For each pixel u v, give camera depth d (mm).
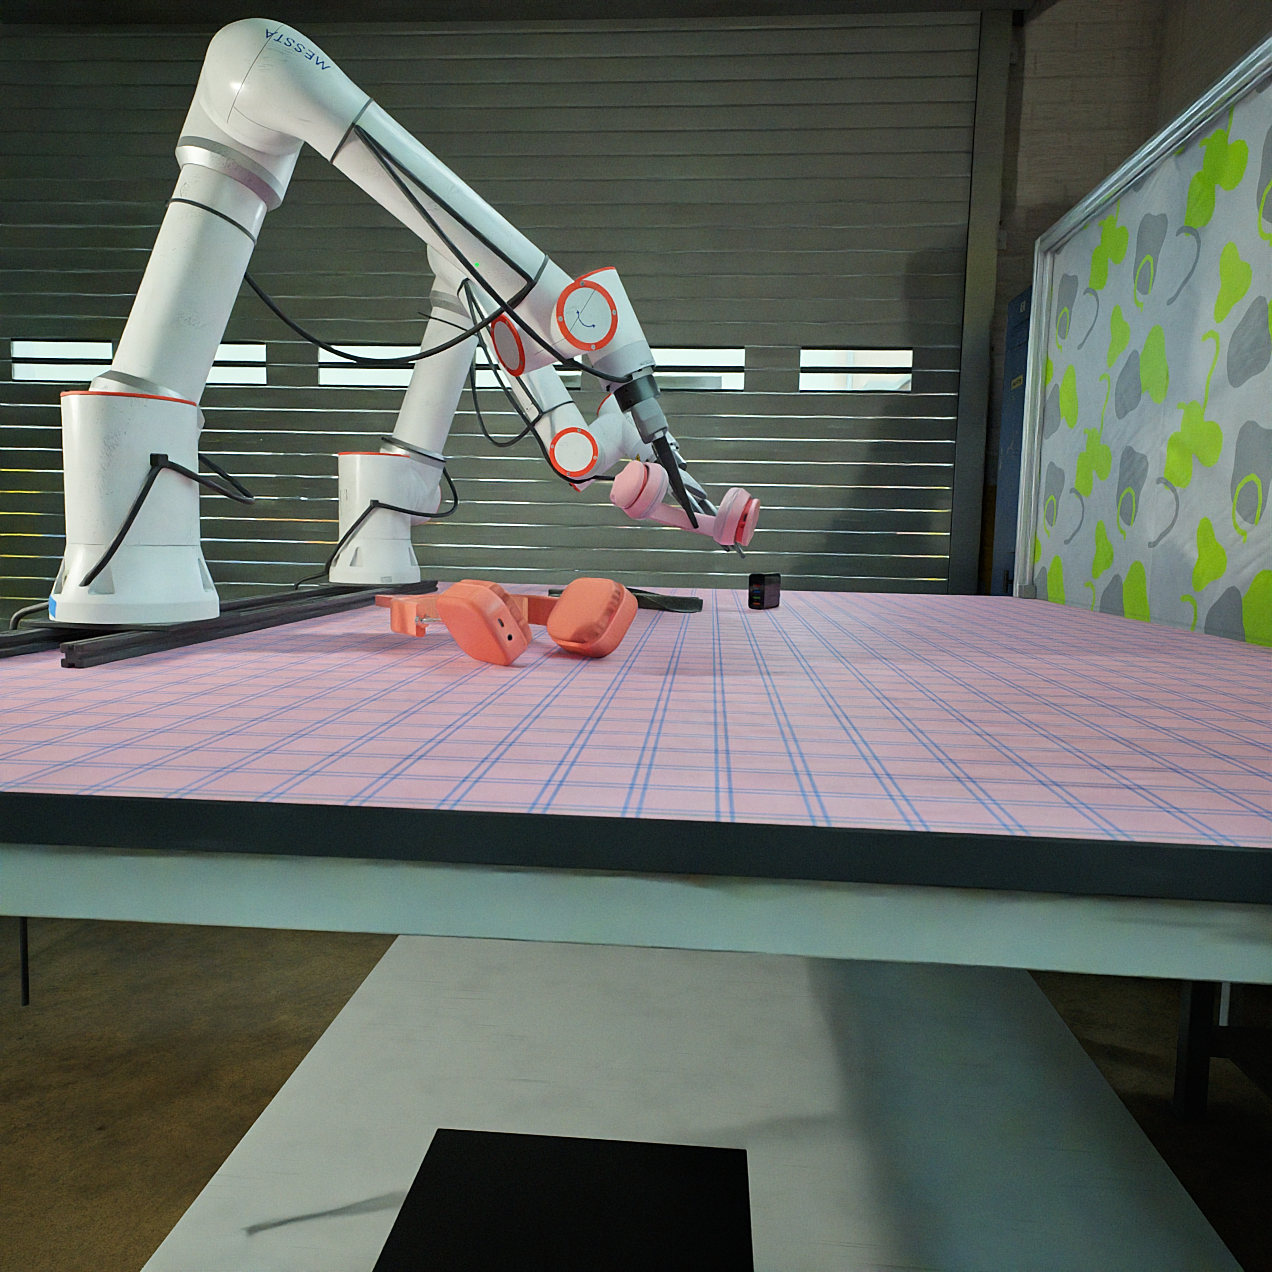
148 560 930
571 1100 1398
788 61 3346
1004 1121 1374
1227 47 2892
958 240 3358
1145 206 1554
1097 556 1695
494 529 3578
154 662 854
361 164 1026
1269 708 742
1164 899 420
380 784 470
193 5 3333
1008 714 691
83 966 2301
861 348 3416
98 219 3582
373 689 738
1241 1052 1718
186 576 955
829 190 3375
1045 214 3393
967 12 3288
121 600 913
